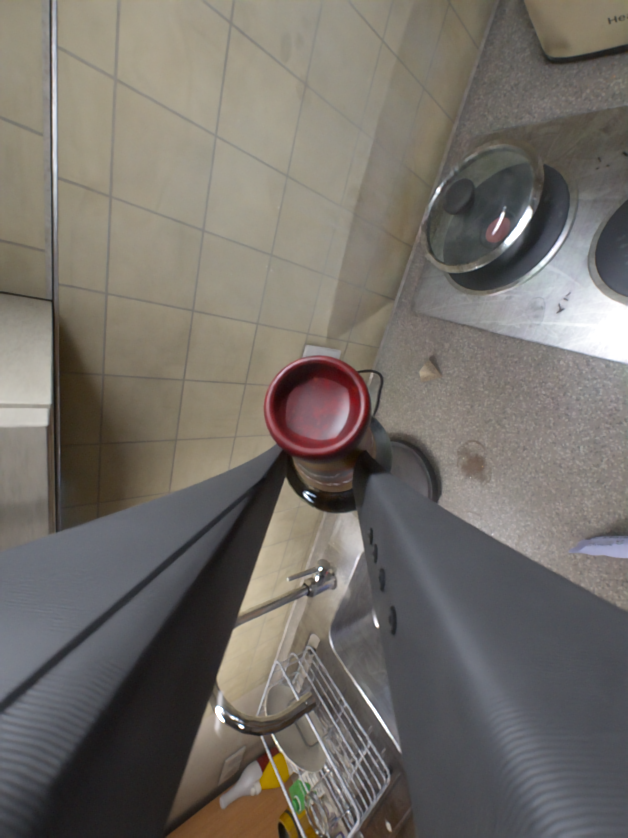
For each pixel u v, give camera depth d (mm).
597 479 416
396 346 658
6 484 137
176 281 409
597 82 410
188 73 333
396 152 512
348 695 784
